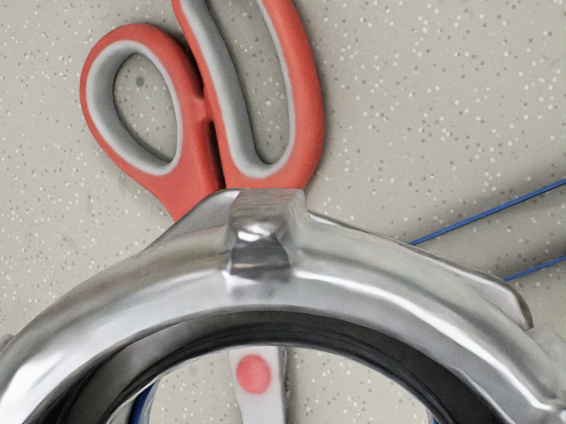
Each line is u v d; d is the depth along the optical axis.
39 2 0.350
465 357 0.113
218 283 0.113
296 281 0.113
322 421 0.312
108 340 0.114
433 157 0.289
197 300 0.113
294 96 0.295
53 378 0.114
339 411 0.309
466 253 0.287
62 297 0.120
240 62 0.316
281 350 0.310
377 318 0.113
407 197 0.294
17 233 0.363
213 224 0.156
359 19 0.296
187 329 0.146
